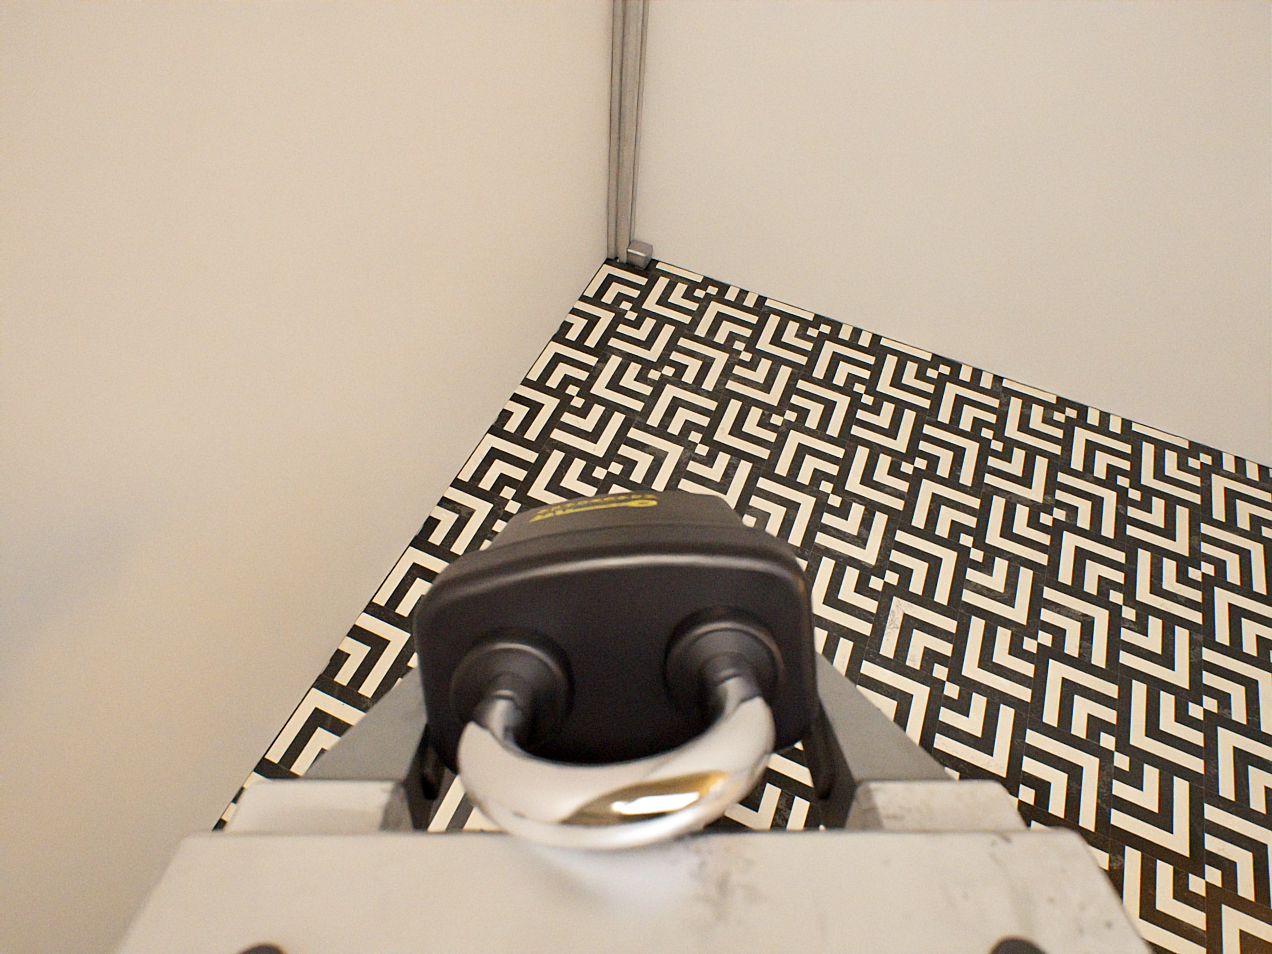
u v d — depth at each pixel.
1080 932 0.068
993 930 0.068
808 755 0.119
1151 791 0.440
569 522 0.138
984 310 0.575
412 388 0.425
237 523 0.323
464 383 0.488
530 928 0.066
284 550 0.365
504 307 0.502
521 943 0.065
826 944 0.066
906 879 0.072
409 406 0.429
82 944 0.332
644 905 0.069
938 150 0.491
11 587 0.232
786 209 0.575
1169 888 0.412
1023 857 0.074
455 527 0.510
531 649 0.098
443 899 0.068
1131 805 0.435
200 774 0.369
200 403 0.277
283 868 0.070
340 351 0.347
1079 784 0.440
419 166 0.351
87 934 0.332
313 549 0.390
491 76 0.380
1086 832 0.425
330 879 0.070
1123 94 0.423
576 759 0.106
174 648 0.315
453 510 0.518
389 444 0.424
